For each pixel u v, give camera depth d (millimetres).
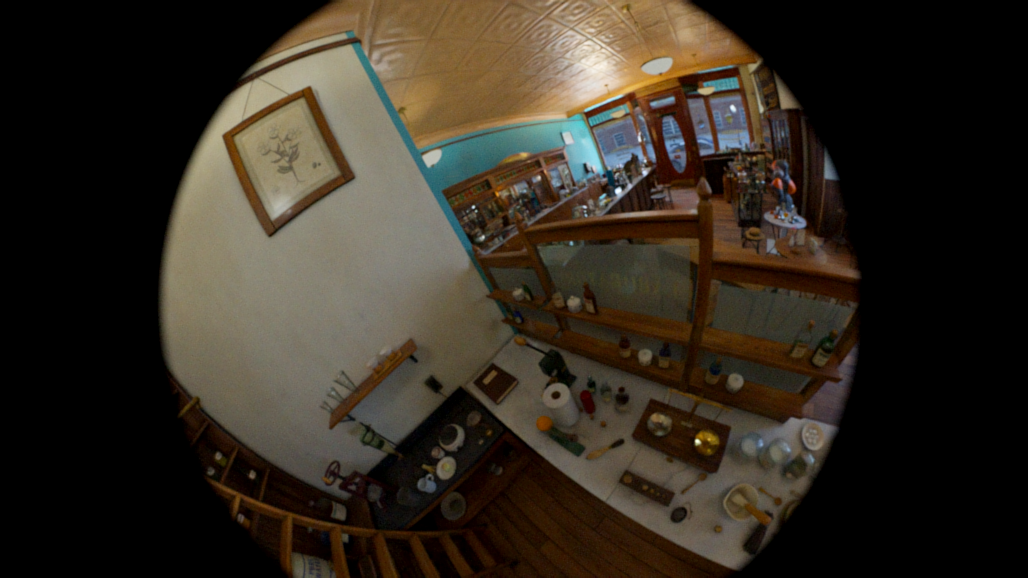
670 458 531
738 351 382
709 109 3190
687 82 2903
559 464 774
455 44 1169
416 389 1249
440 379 1353
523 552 924
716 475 403
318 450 824
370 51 771
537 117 5052
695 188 4718
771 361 288
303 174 634
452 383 1417
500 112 3843
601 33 1340
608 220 556
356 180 837
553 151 5421
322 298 840
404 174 993
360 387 978
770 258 268
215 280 415
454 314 1356
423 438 1262
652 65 1154
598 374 1071
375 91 722
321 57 414
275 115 402
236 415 481
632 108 5010
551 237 784
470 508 1236
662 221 444
